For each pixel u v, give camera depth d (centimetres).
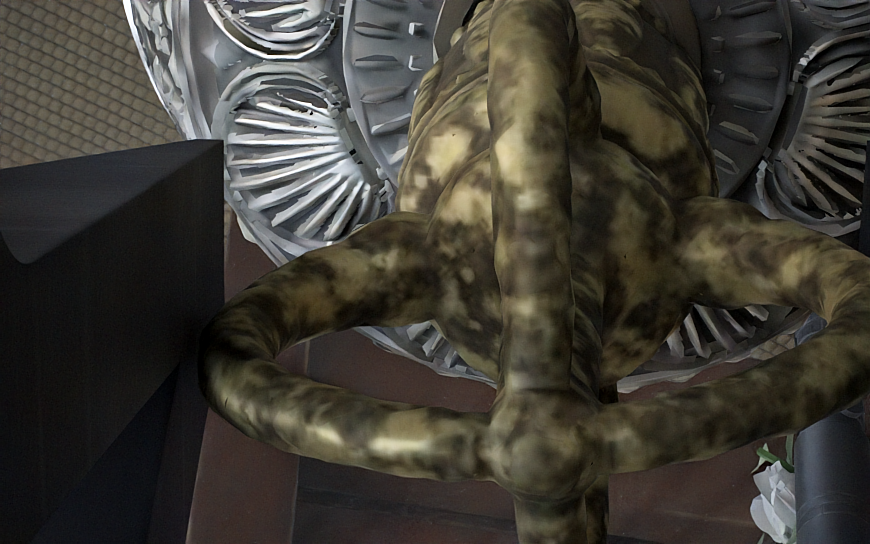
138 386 10.9
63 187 10.9
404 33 18.3
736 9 18.1
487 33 15.2
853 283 12.5
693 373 20.3
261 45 18.8
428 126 14.2
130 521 11.4
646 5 17.3
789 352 11.6
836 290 12.6
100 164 12.1
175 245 11.9
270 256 20.2
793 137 18.5
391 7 18.2
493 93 11.4
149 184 11.2
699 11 18.0
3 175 11.4
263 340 12.5
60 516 11.4
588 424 11.1
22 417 8.4
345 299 13.4
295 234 19.5
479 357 13.6
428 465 11.2
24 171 11.6
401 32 18.3
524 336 11.0
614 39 14.9
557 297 11.0
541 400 11.1
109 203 10.3
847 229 19.1
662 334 13.6
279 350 12.9
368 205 18.9
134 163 12.2
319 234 19.3
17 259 8.5
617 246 13.2
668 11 17.9
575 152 13.3
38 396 8.6
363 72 18.5
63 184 11.1
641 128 13.9
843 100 18.5
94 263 9.7
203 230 13.0
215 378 12.1
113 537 11.3
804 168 18.7
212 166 13.2
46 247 8.9
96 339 9.8
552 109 11.3
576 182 13.2
